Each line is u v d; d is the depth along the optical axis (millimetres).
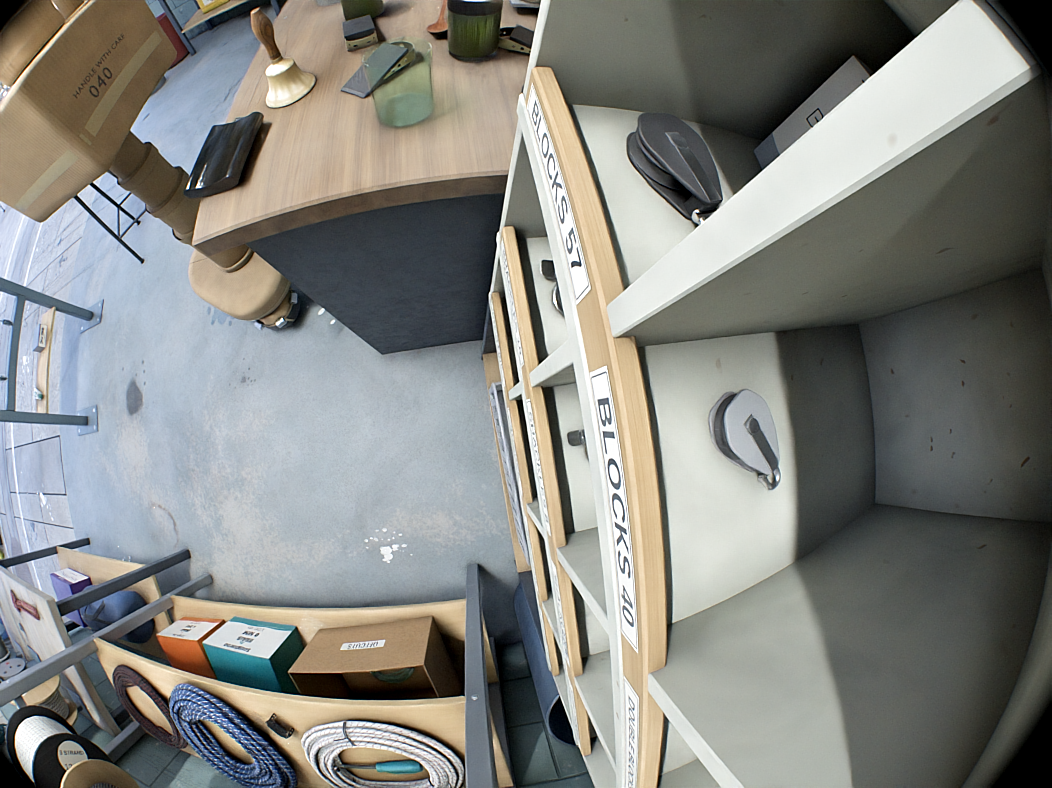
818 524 193
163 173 455
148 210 499
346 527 1126
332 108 337
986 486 86
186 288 1117
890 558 128
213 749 330
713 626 157
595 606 223
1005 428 72
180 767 263
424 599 1130
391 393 1190
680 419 185
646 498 143
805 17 81
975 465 99
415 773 432
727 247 70
